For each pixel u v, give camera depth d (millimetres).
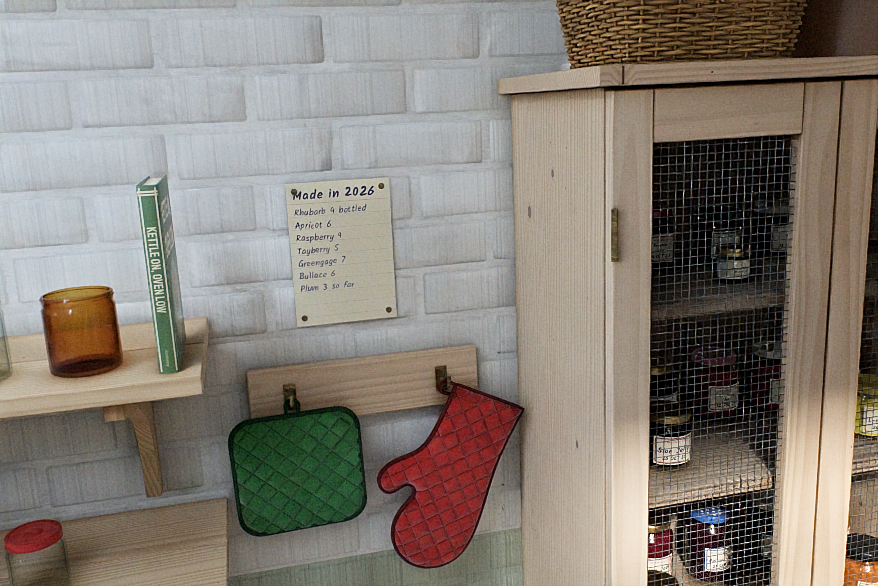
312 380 1215
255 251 1177
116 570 1048
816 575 1110
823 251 1006
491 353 1302
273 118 1147
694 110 926
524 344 1267
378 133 1185
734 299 1025
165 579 1022
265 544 1272
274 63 1133
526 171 1183
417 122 1199
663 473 1028
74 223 1112
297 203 1174
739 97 936
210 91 1119
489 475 1279
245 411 1222
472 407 1242
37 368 962
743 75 919
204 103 1120
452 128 1210
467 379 1275
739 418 1286
